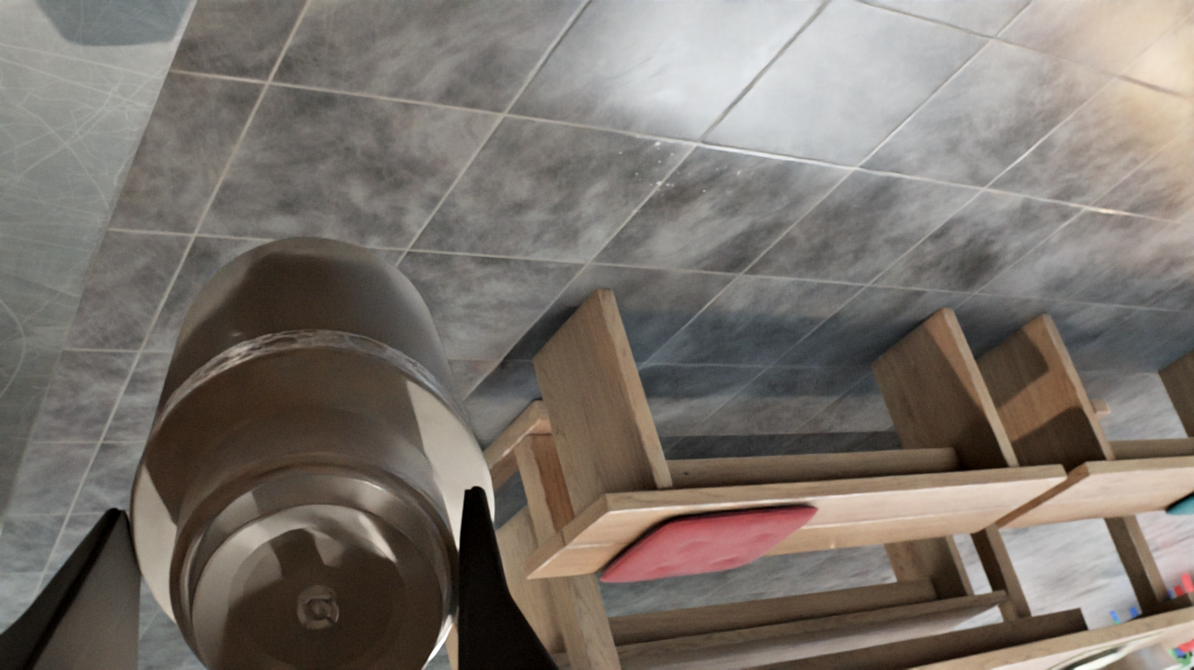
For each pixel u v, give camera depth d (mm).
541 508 2619
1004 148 2236
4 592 2824
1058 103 2144
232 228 1827
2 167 301
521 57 1668
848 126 2035
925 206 2354
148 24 274
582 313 2326
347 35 1538
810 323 2687
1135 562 3604
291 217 1845
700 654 3266
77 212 325
